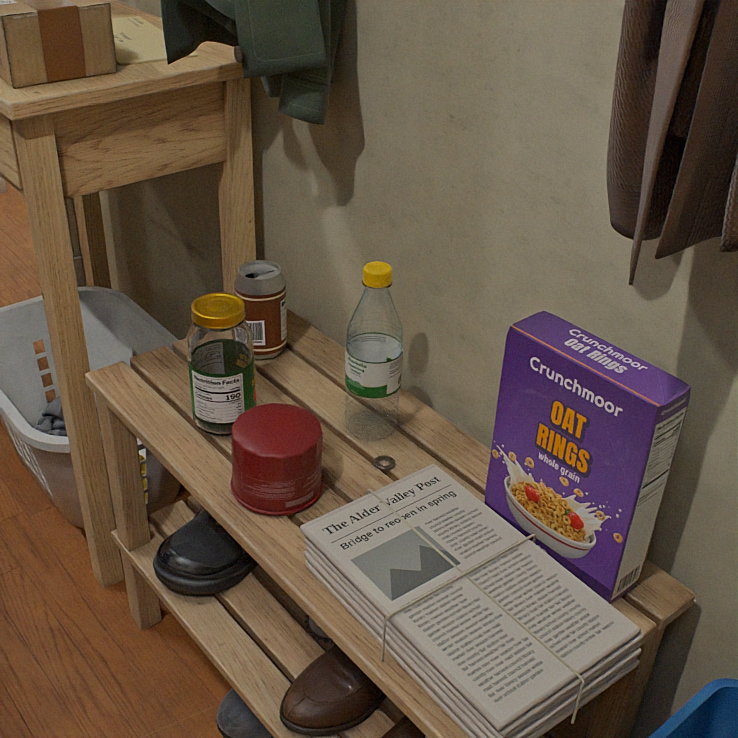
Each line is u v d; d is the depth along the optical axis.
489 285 1.037
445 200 1.047
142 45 1.234
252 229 1.348
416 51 1.003
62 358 1.244
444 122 1.006
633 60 0.672
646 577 0.927
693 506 0.908
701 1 0.542
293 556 0.940
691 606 0.953
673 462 0.910
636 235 0.658
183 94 1.188
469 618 0.805
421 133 1.041
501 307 1.033
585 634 0.792
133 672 1.353
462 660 0.766
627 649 0.795
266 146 1.305
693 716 0.861
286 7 0.948
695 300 0.827
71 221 1.999
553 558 0.928
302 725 1.072
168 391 1.175
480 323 1.070
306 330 1.309
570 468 0.864
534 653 0.774
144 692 1.325
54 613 1.442
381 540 0.883
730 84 0.590
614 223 0.787
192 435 1.101
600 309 0.920
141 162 1.195
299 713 1.071
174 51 1.055
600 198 0.874
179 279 1.682
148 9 1.443
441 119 1.008
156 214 1.669
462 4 0.928
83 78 1.112
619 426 0.800
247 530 0.969
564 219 0.918
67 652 1.379
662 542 0.957
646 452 0.787
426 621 0.801
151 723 1.282
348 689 1.091
